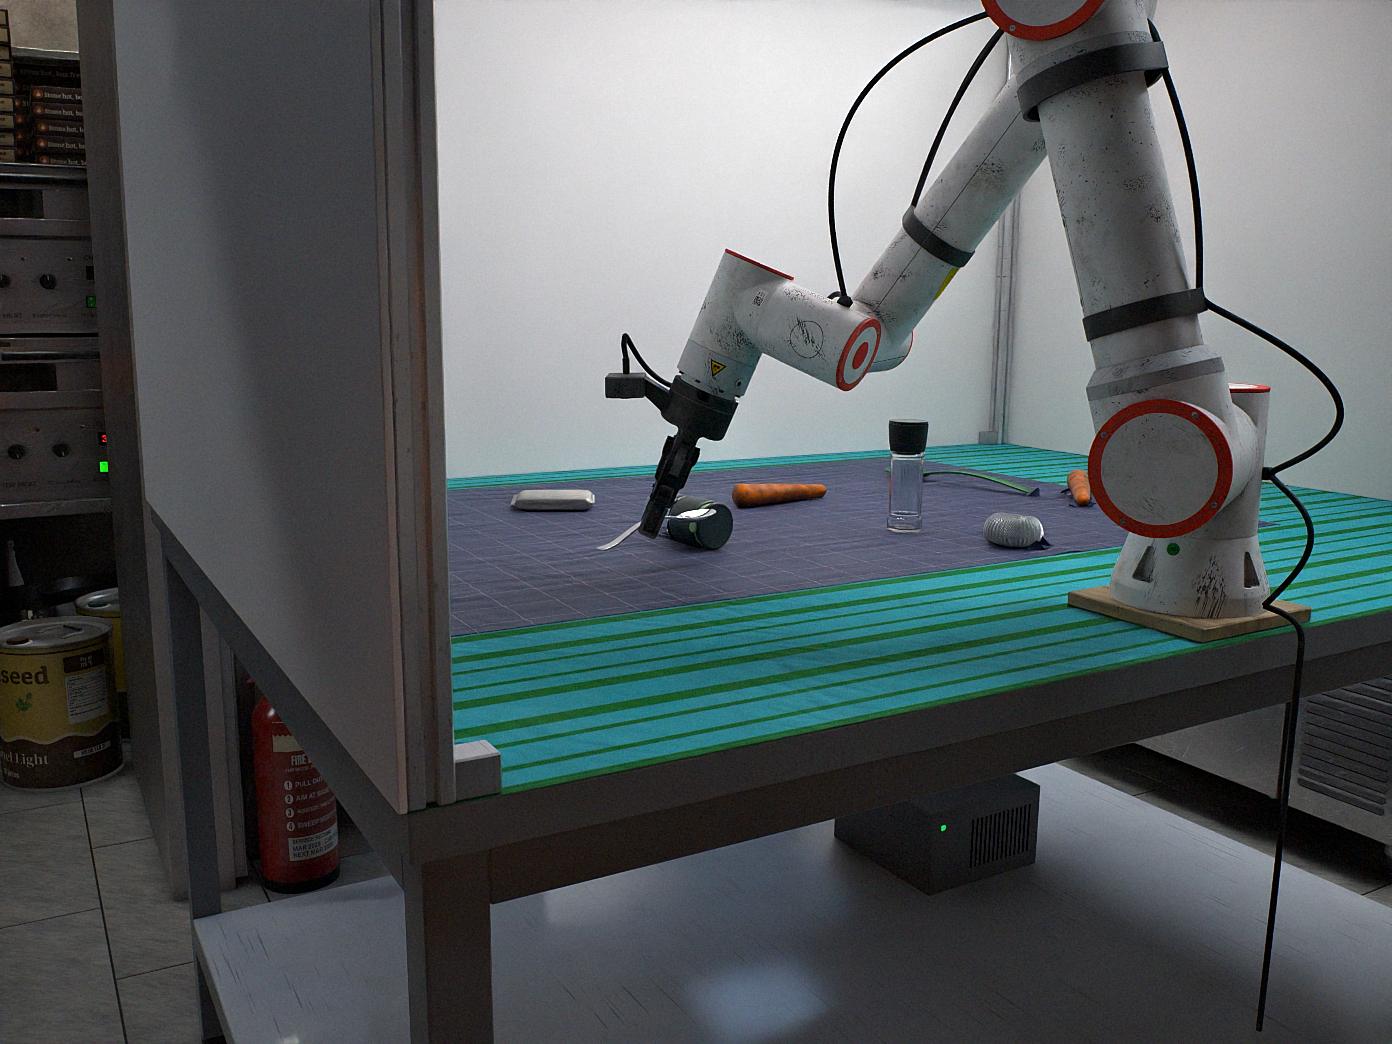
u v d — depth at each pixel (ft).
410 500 2.259
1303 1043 5.252
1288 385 6.770
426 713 2.366
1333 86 6.387
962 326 8.441
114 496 9.530
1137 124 3.299
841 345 3.950
